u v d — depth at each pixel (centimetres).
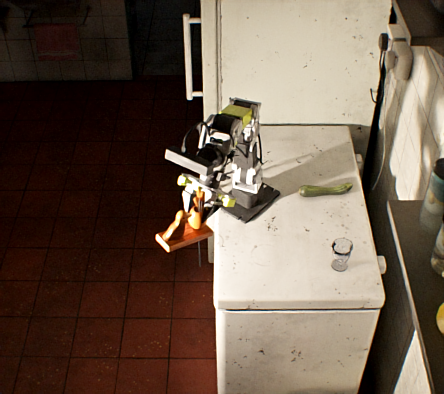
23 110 393.0
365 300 187.6
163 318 283.5
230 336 198.8
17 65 407.7
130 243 315.2
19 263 305.4
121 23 389.1
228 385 217.9
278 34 222.2
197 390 258.2
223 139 167.3
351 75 233.3
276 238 203.5
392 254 229.4
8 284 296.1
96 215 328.7
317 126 244.7
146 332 278.1
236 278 191.9
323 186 220.7
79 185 344.7
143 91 407.3
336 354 205.9
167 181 347.3
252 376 214.2
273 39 223.5
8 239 316.4
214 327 280.3
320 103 241.5
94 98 401.9
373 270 194.2
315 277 192.2
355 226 207.3
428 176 187.7
